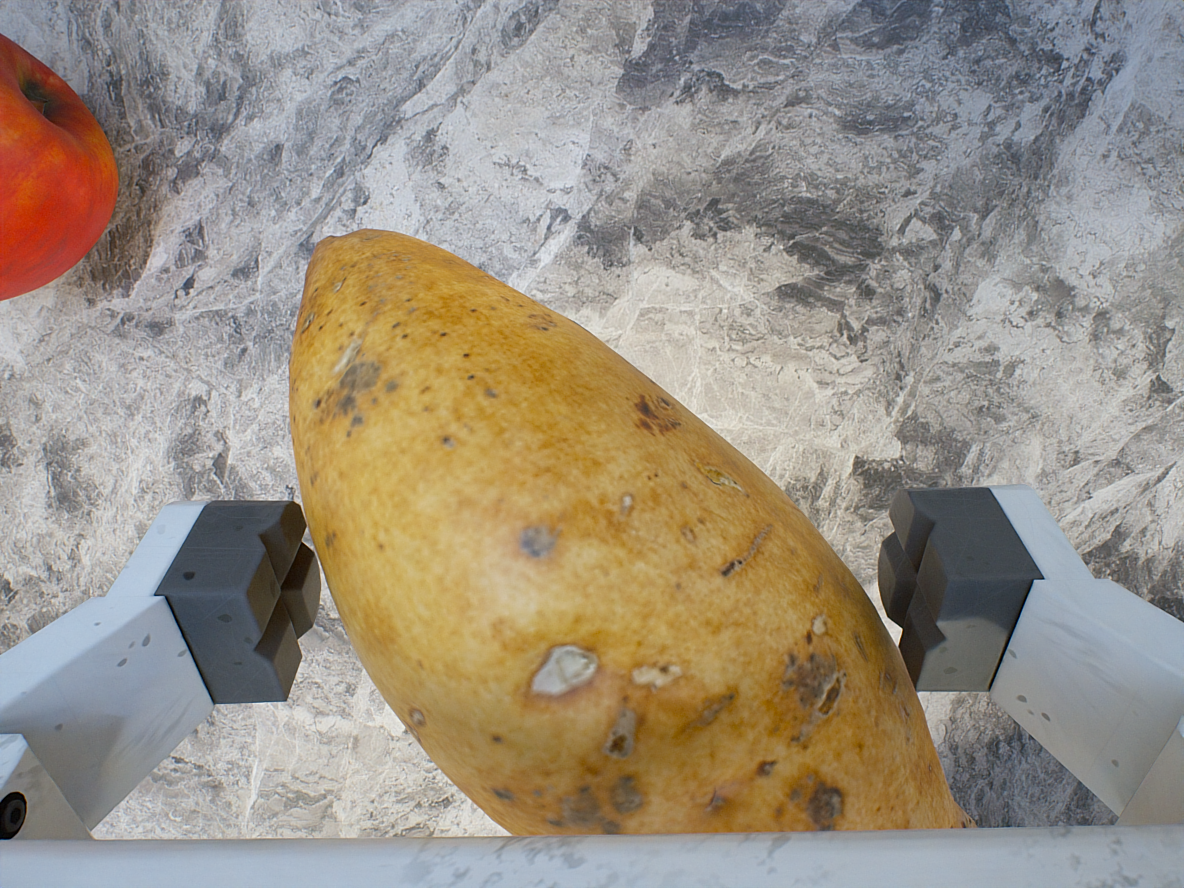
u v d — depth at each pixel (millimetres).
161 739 89
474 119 233
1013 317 244
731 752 83
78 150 198
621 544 81
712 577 84
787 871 52
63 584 258
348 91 232
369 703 265
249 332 244
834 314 244
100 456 250
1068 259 241
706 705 82
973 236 240
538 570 79
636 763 81
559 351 92
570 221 238
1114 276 242
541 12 228
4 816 65
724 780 84
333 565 89
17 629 260
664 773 82
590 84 232
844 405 248
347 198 237
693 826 84
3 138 180
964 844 53
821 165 236
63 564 257
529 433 83
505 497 80
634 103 233
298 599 100
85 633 80
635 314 243
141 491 252
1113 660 77
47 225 193
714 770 83
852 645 91
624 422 88
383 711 266
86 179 199
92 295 242
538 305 100
